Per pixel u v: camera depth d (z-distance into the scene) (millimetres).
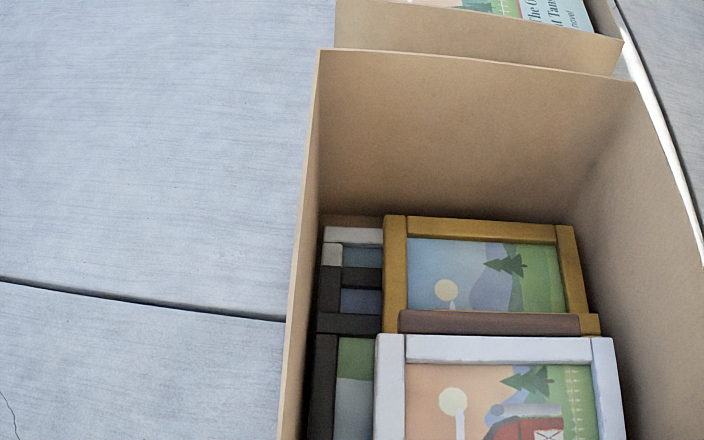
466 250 548
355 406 478
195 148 711
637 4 968
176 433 510
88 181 679
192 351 559
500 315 461
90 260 615
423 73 471
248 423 519
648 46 885
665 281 395
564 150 535
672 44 898
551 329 453
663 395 378
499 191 596
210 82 782
